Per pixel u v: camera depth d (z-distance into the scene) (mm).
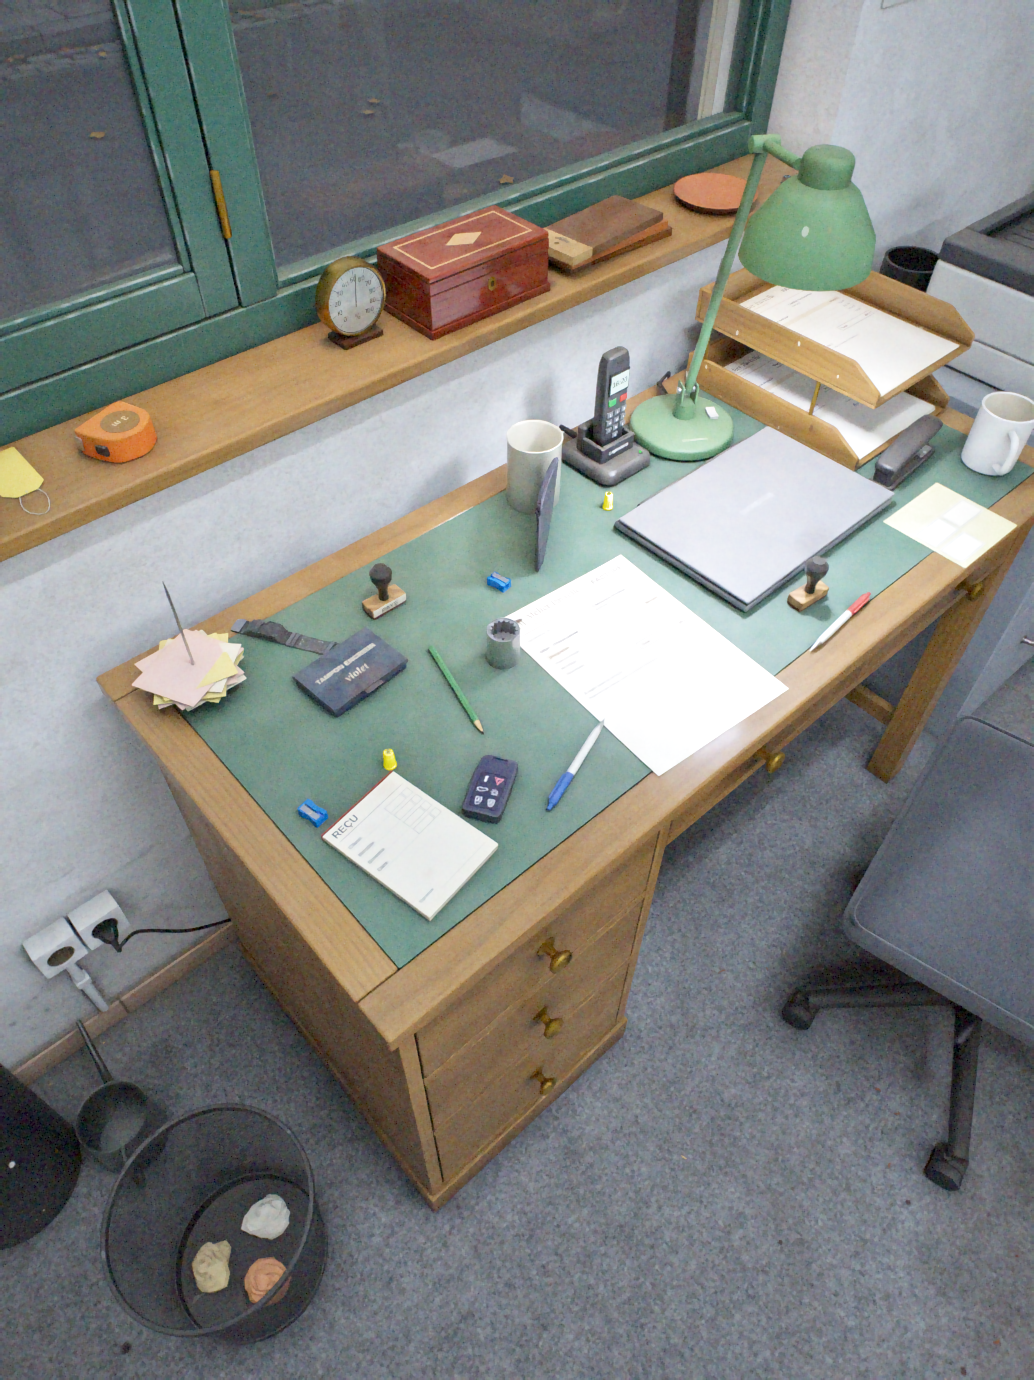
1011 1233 1426
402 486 1343
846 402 1499
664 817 1002
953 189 1923
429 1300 1363
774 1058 1592
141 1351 1320
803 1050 1602
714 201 1483
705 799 1151
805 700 1108
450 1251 1403
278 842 974
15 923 1328
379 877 939
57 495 996
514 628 1118
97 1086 1551
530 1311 1355
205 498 1128
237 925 1541
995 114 1862
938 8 1539
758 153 1062
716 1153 1495
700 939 1731
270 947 1341
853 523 1284
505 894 938
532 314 1269
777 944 1727
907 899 1269
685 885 1803
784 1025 1629
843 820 1902
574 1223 1429
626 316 1459
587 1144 1501
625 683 1119
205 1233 1411
